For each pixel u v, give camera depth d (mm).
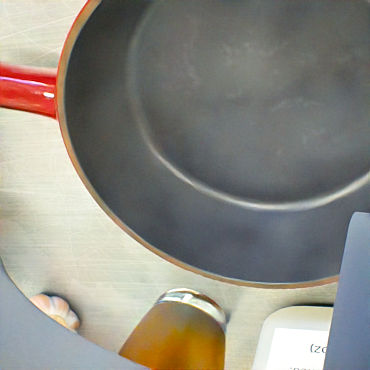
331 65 342
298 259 379
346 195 381
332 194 387
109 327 527
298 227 392
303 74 349
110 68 366
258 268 384
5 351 52
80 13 309
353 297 120
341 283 130
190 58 363
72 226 473
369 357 108
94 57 349
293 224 395
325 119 361
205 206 408
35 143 437
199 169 405
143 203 394
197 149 397
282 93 359
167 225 396
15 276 524
